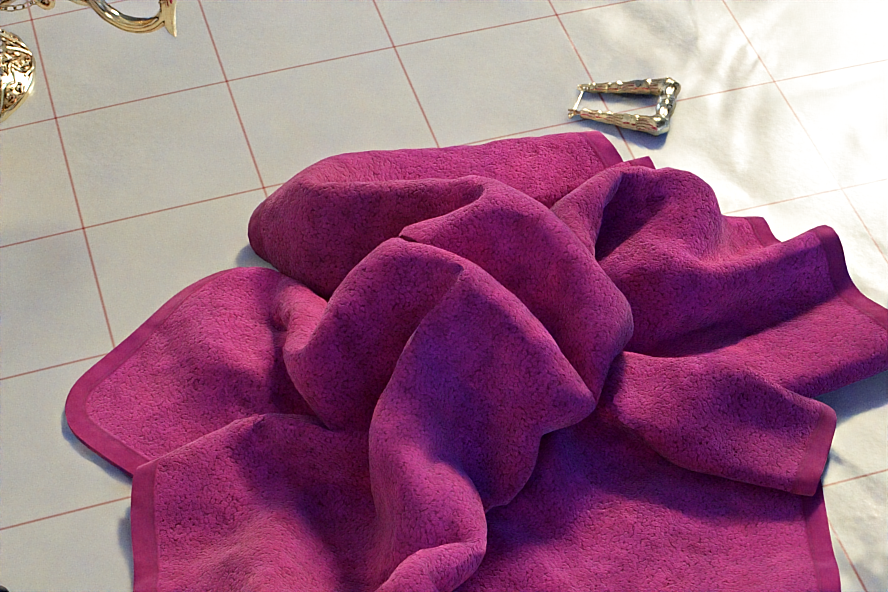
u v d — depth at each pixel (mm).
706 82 810
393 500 634
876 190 776
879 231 761
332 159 738
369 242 710
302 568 634
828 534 667
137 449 675
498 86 803
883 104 807
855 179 779
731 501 673
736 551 660
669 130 791
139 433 679
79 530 656
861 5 847
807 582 644
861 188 776
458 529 627
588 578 647
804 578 645
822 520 671
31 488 665
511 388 653
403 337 663
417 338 644
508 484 656
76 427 679
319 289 712
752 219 752
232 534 649
